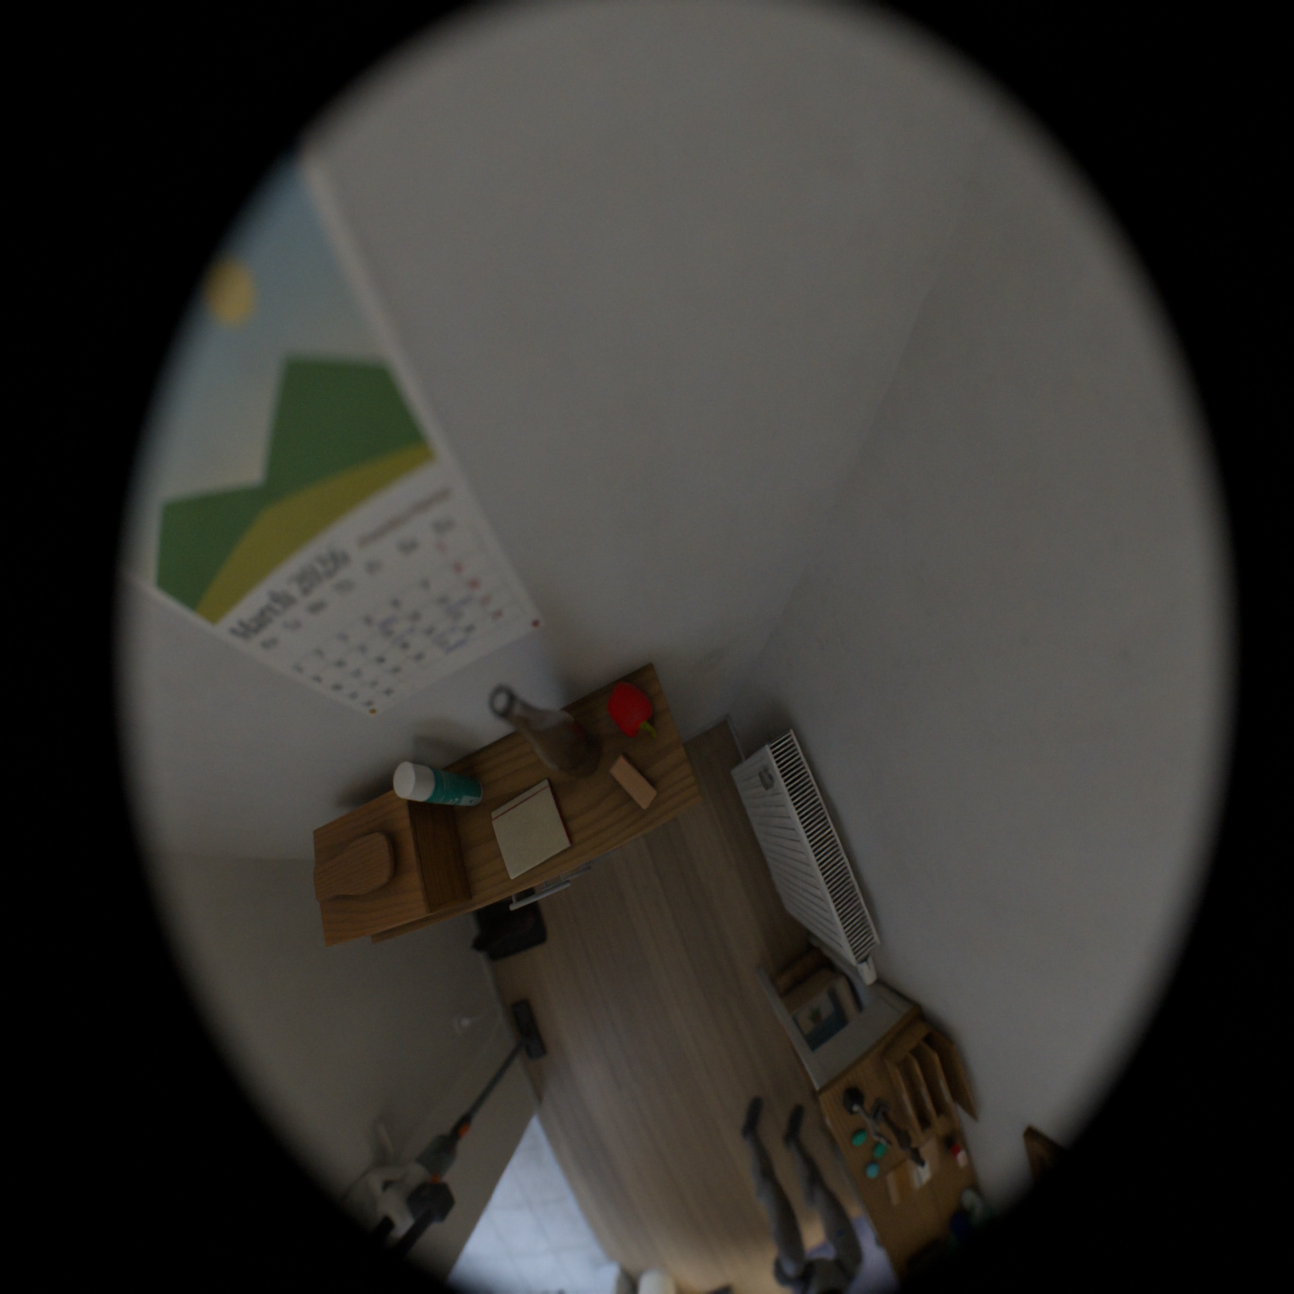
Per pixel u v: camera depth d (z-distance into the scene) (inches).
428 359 5.61
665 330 7.92
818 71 3.21
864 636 21.47
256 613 6.42
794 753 34.61
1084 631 7.56
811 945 50.83
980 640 12.62
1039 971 10.24
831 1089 20.36
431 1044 28.01
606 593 16.68
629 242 5.74
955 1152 14.15
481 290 5.17
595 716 24.66
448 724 18.57
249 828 13.64
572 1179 33.11
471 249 4.44
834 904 28.89
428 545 9.28
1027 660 10.32
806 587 26.72
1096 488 5.97
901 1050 19.97
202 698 6.29
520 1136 31.06
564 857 21.04
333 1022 17.70
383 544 8.22
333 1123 11.62
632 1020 46.31
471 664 15.40
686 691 38.05
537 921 51.94
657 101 3.49
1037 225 4.26
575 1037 44.60
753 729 52.80
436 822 19.07
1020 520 9.18
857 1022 26.68
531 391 7.63
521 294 5.67
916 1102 18.28
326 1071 14.12
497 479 9.11
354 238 3.01
